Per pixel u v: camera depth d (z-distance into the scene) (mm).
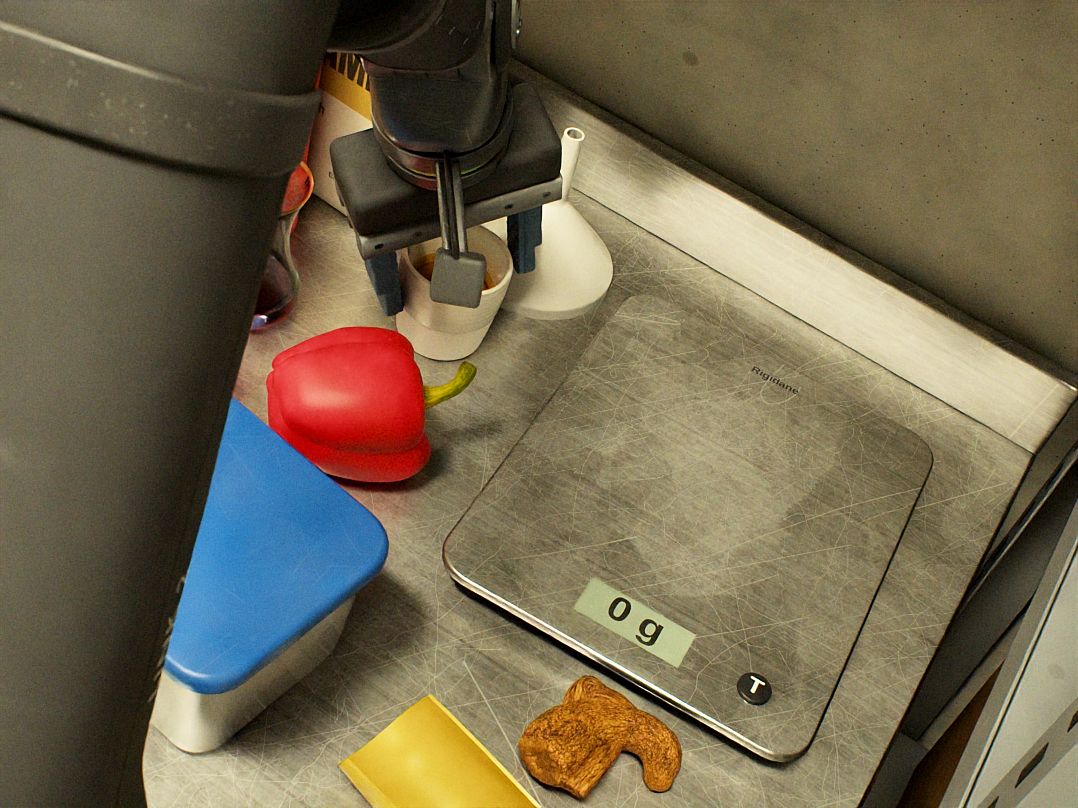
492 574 783
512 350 925
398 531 815
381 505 824
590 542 812
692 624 791
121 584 305
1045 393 939
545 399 904
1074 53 839
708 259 1015
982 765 648
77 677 306
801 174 972
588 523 820
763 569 827
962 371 961
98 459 290
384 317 918
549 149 777
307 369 786
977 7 853
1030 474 1011
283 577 674
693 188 989
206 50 269
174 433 301
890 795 1149
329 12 295
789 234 971
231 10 268
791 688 779
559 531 812
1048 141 876
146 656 334
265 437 724
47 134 269
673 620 790
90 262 276
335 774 714
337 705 738
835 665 795
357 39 428
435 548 813
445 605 791
